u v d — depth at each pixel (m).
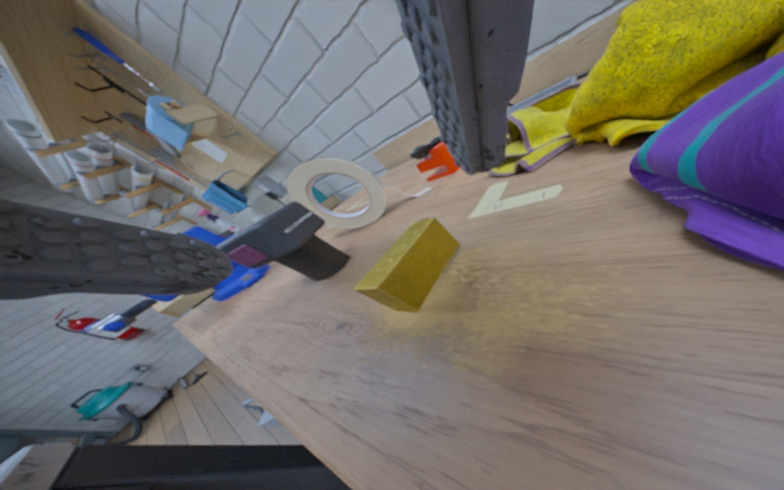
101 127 0.973
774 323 0.051
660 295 0.066
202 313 0.329
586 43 0.374
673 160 0.076
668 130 0.084
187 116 0.689
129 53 0.633
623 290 0.072
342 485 0.192
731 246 0.062
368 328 0.118
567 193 0.132
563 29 0.395
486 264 0.114
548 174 0.163
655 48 0.105
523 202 0.147
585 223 0.105
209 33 0.550
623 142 0.149
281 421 0.096
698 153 0.066
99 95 0.808
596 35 0.364
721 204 0.069
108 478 0.110
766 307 0.053
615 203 0.106
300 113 0.678
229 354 0.173
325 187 0.960
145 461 0.125
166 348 2.366
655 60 0.108
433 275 0.118
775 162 0.052
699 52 0.104
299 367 0.119
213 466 0.139
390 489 0.059
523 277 0.096
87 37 0.595
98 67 0.694
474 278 0.110
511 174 0.191
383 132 0.662
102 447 0.123
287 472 0.162
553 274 0.090
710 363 0.050
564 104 0.270
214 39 0.559
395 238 0.205
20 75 0.637
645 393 0.051
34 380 1.842
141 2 0.529
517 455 0.053
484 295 0.098
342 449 0.073
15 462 0.101
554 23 0.392
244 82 0.638
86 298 2.045
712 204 0.070
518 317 0.082
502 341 0.077
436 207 0.220
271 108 0.689
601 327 0.066
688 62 0.106
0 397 1.740
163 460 0.130
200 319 0.306
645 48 0.106
